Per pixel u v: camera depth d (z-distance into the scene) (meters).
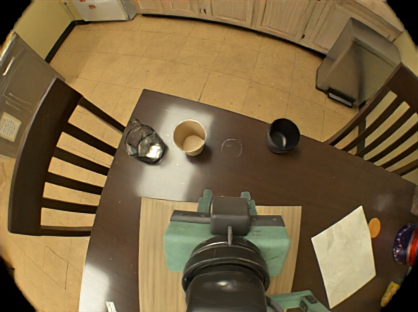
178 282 0.490
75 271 1.196
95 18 1.585
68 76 1.586
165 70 1.514
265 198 0.542
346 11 0.876
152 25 1.648
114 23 1.705
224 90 1.450
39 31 1.305
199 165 0.570
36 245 1.243
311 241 0.507
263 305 0.097
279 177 0.553
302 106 1.400
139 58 1.559
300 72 1.465
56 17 1.426
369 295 0.434
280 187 0.546
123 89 1.498
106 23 1.719
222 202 0.182
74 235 0.529
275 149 0.508
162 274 0.497
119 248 0.527
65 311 1.096
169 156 0.579
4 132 0.919
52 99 0.406
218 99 1.436
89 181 1.351
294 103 1.408
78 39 1.703
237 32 1.575
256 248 0.152
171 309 0.470
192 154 0.553
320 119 1.373
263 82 1.453
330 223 0.514
